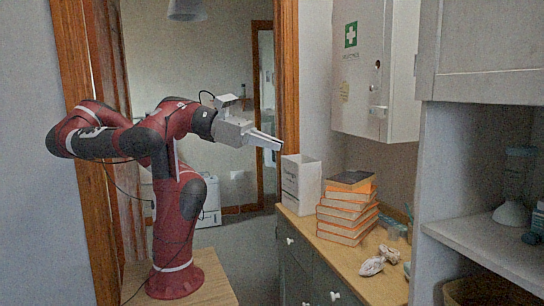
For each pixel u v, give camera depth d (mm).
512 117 744
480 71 541
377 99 1079
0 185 1260
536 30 455
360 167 1531
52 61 1229
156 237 1083
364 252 1077
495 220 723
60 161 1302
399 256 1009
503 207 720
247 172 3669
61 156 1004
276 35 1493
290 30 1445
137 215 2136
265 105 6921
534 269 539
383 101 1050
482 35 532
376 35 1054
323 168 1640
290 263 1447
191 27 3215
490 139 738
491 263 569
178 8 2248
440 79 611
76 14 1240
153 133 815
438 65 623
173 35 3184
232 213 3694
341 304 1006
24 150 1259
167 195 1062
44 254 1352
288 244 1374
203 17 2482
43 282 1372
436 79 620
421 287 767
